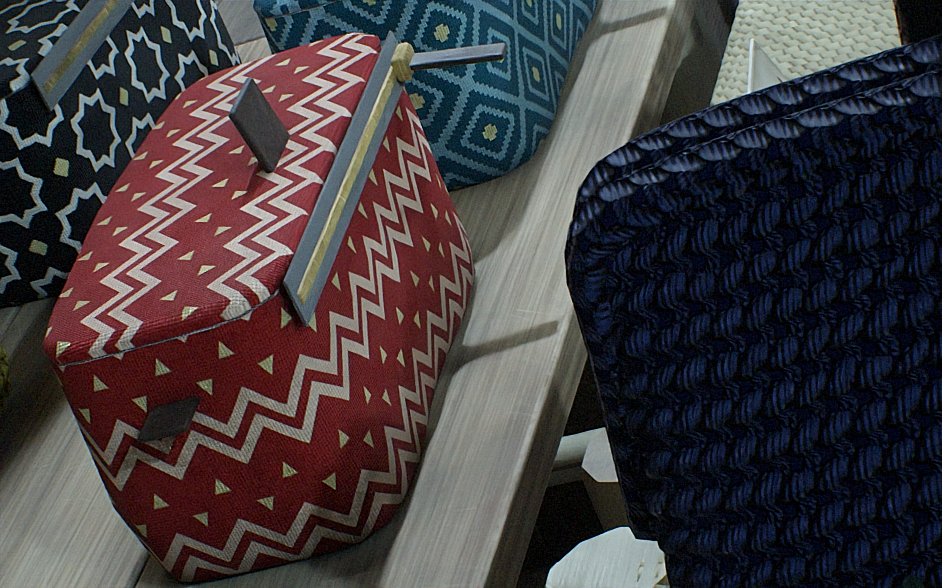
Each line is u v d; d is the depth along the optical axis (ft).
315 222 3.101
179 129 3.474
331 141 3.259
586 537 5.615
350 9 3.737
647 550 2.912
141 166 3.421
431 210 3.495
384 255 3.286
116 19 4.190
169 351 3.009
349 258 3.173
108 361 3.032
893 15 3.826
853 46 3.791
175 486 3.100
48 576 3.382
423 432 3.288
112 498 3.168
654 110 3.963
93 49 4.108
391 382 3.221
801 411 2.292
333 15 3.748
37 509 3.551
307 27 3.767
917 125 2.193
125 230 3.252
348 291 3.146
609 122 3.886
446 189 3.634
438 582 3.013
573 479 4.972
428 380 3.356
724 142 2.256
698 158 2.259
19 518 3.549
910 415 2.265
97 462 3.142
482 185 3.872
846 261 2.253
